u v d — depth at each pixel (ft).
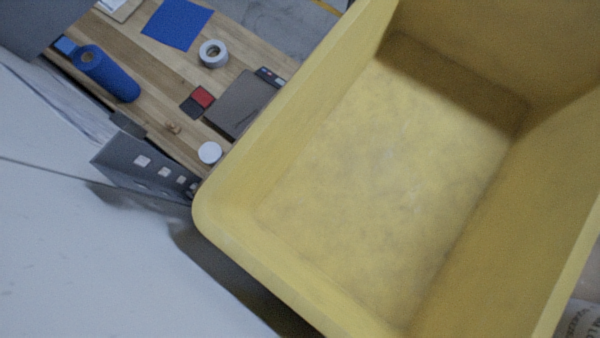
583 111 1.116
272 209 1.350
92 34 4.578
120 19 4.597
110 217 0.777
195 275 0.832
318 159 1.411
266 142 0.977
